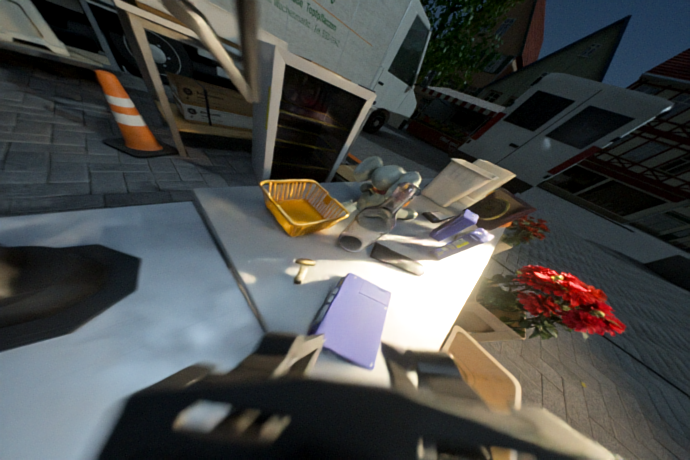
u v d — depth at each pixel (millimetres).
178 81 998
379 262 393
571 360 994
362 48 2782
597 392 893
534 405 728
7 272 214
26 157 782
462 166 695
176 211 455
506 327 617
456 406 50
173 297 317
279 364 79
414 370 90
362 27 2543
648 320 1781
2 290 202
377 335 232
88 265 271
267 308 244
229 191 399
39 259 240
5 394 198
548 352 984
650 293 2525
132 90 1680
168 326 286
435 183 794
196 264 373
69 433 194
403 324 298
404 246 474
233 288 363
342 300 252
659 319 1901
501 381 447
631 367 1129
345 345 209
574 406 787
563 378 882
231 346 294
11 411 192
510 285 693
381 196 463
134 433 51
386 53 3030
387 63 3272
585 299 483
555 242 2849
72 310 258
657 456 748
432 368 81
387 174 413
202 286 346
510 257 1782
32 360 220
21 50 1185
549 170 3358
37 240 312
